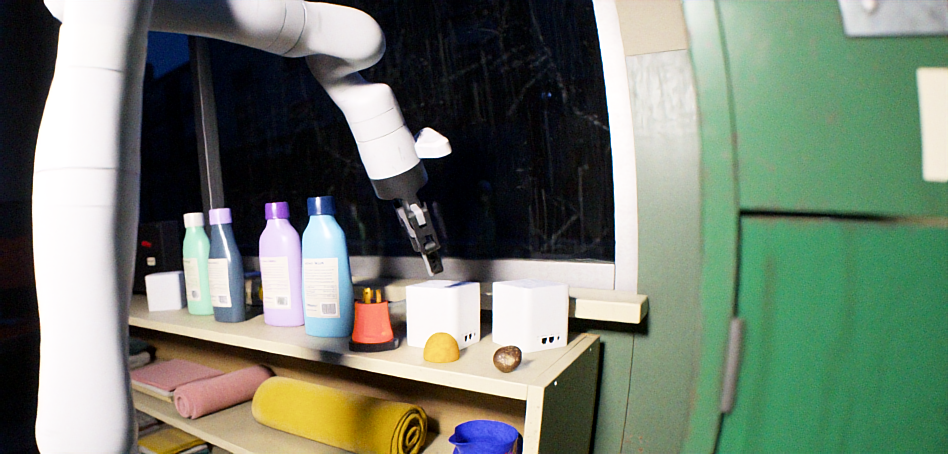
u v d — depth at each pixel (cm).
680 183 59.1
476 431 72.9
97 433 42.4
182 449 148.9
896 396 12.7
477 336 74.8
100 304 41.4
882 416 13.4
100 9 37.0
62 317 40.9
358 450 89.9
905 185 11.3
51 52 232.4
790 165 15.9
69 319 40.9
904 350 12.3
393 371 70.0
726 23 16.6
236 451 103.9
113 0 37.2
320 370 121.3
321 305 87.1
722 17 16.6
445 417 96.1
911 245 11.5
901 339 12.4
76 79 37.8
